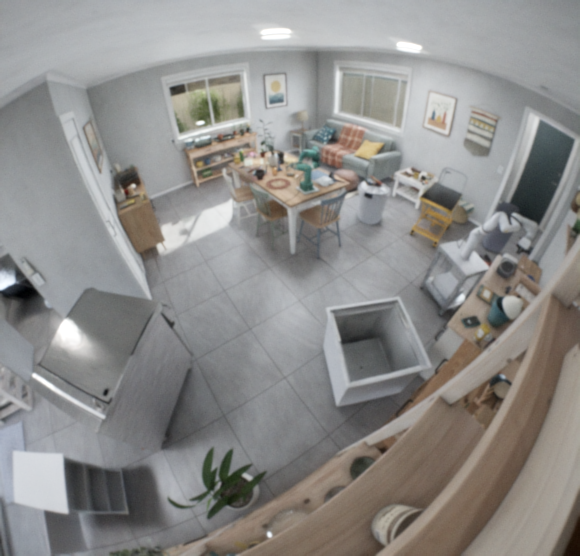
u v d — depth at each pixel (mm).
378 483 315
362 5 845
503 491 79
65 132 1178
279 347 2224
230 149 4846
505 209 2667
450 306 2250
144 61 2368
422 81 3041
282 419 1770
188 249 3266
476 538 62
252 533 643
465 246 1981
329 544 248
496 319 1334
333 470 818
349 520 276
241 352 2199
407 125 3741
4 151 876
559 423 80
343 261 2972
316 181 2851
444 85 2782
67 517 830
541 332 152
